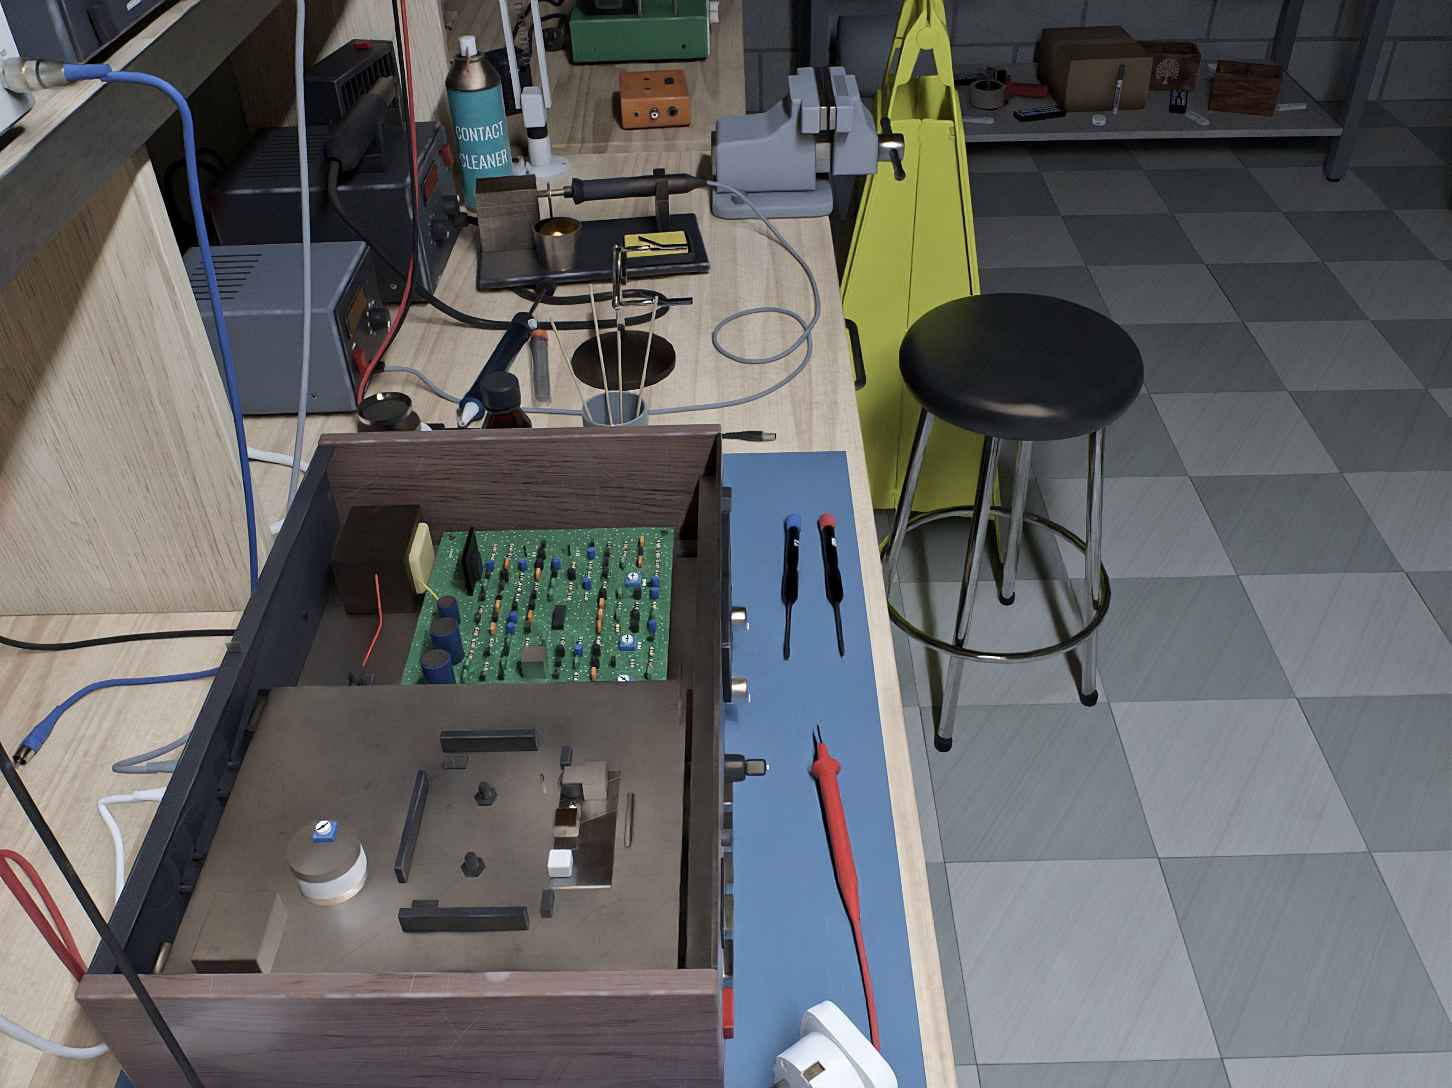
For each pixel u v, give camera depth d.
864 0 3.825
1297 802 1.826
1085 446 2.545
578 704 0.670
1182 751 1.909
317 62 1.360
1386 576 2.209
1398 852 1.752
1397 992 1.584
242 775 0.637
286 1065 0.545
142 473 0.781
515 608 0.798
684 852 0.670
